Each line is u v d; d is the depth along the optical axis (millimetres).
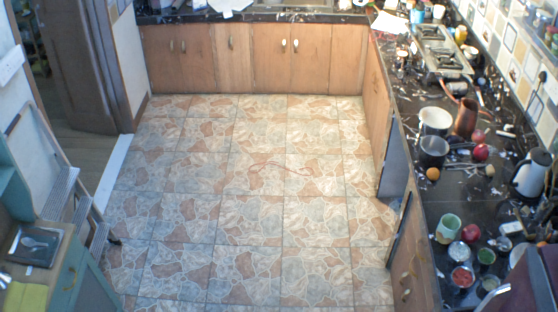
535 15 1646
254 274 2365
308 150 3128
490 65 2393
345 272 2371
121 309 2109
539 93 1841
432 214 1702
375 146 2949
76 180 2102
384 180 2681
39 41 3966
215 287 2295
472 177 1854
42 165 1905
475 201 1747
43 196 1908
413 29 2721
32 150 1808
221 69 3478
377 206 2734
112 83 2945
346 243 2523
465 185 1818
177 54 3383
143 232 2566
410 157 1956
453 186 1816
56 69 2892
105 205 2716
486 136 2069
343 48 3318
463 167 1903
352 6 3209
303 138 3225
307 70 3468
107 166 2992
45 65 4006
